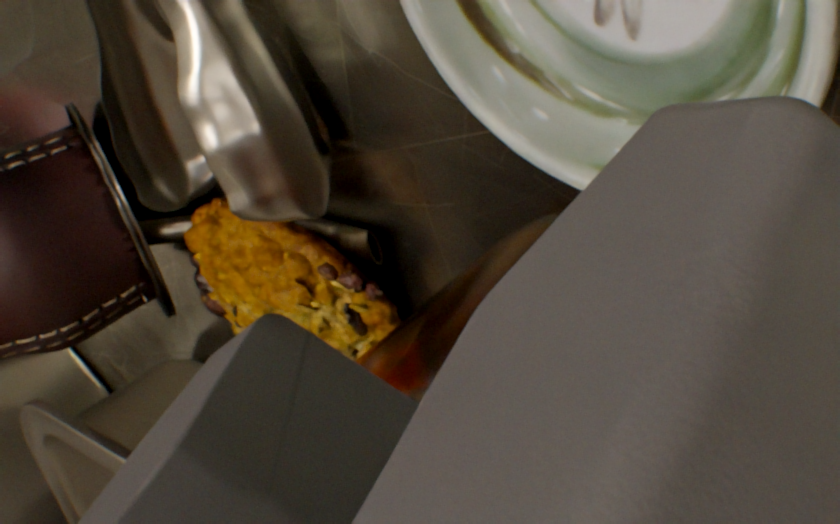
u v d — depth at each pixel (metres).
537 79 0.255
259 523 0.143
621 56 0.242
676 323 0.080
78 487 0.487
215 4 0.309
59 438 0.448
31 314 0.388
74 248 0.386
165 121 0.374
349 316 0.352
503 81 0.256
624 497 0.072
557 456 0.077
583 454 0.075
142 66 0.364
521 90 0.255
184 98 0.314
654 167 0.099
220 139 0.315
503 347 0.093
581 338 0.086
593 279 0.092
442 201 0.323
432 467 0.086
